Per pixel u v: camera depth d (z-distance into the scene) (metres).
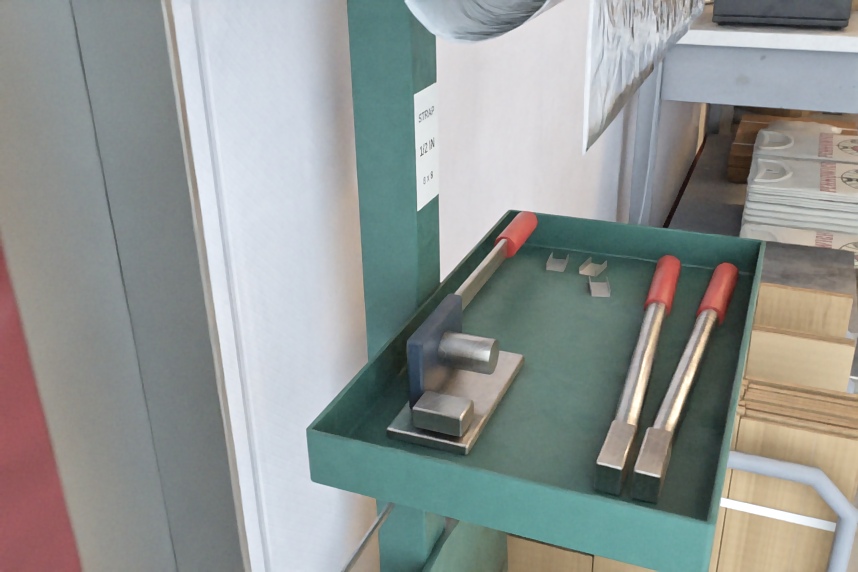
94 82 0.174
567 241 0.891
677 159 3.106
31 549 0.073
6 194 0.161
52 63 0.167
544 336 0.731
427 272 0.718
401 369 0.685
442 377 0.643
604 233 0.872
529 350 0.711
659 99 1.911
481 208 1.144
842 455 0.964
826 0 1.740
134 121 0.174
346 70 0.750
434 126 0.685
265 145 0.651
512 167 1.246
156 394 0.205
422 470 0.531
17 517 0.071
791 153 2.505
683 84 1.882
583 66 1.561
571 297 0.796
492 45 1.090
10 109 0.160
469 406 0.594
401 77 0.635
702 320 0.711
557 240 0.894
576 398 0.646
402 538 0.824
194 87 0.564
